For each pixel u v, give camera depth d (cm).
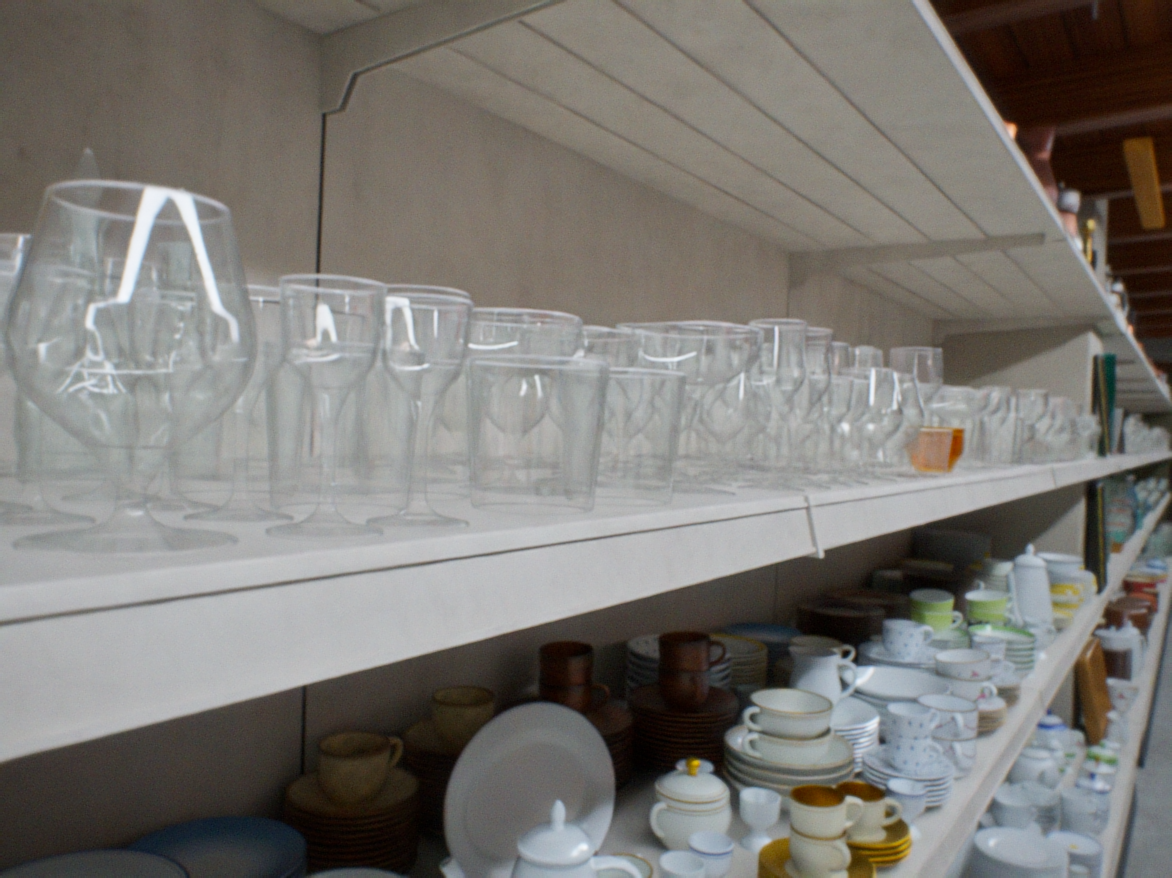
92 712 23.8
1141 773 312.6
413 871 97.8
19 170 73.9
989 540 297.9
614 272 148.7
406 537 35.4
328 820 89.0
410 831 95.4
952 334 316.3
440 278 115.5
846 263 201.0
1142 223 298.1
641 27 92.7
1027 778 246.9
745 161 138.4
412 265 111.3
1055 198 183.0
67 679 23.5
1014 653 176.6
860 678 152.0
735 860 103.3
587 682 121.7
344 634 31.1
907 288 252.5
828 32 93.0
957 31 168.2
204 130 87.6
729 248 183.3
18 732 22.2
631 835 108.8
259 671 28.1
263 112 92.9
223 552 29.7
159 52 83.3
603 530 44.8
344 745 98.8
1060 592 246.0
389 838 92.6
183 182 86.0
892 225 175.6
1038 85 220.6
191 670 26.3
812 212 168.1
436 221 114.4
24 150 74.1
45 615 23.3
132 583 25.4
